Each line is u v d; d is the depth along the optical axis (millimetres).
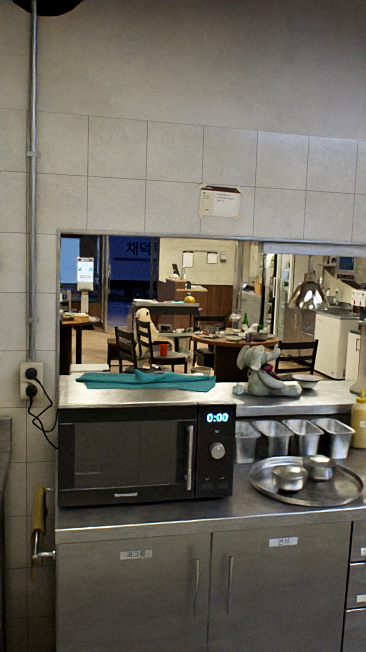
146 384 1701
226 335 5680
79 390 1606
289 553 1552
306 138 2004
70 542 1377
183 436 1510
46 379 1908
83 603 1437
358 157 2057
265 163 1982
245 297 11177
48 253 1857
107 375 1785
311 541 1563
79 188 1853
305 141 2004
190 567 1490
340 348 6993
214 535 1494
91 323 6566
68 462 1449
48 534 1978
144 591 1470
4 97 1766
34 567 1982
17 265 1840
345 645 1634
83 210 1865
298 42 1953
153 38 1844
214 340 5372
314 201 2041
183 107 1894
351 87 2017
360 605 1627
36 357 1892
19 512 1946
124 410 1465
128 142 1869
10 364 1875
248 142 1959
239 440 1833
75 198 1854
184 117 1899
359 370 6587
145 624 1483
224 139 1939
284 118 1976
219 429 1530
